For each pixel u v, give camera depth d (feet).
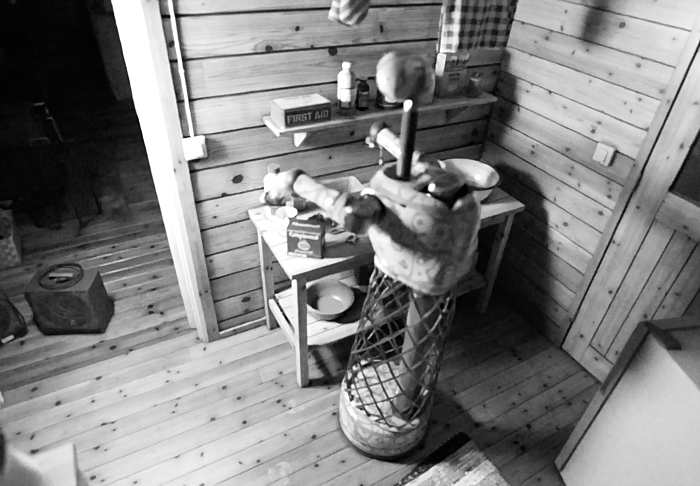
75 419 6.466
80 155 9.630
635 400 4.703
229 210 6.561
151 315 8.155
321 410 6.815
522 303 8.541
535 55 6.930
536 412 6.955
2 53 11.911
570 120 6.660
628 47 5.659
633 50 5.616
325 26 5.762
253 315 7.934
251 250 7.144
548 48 6.662
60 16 19.316
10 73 10.250
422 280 4.375
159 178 6.182
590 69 6.179
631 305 6.598
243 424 6.563
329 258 5.888
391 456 6.181
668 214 5.776
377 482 5.992
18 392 6.755
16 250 8.848
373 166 7.403
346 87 5.962
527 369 7.613
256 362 7.458
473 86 6.963
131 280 8.858
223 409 6.739
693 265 5.686
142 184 11.761
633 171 6.005
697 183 8.016
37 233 9.890
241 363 7.425
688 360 4.211
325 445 6.372
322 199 4.254
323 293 7.603
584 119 6.457
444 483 6.004
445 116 7.558
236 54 5.476
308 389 7.098
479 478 6.078
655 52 5.398
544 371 7.593
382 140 5.178
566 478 5.996
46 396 6.733
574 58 6.343
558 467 6.173
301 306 6.086
